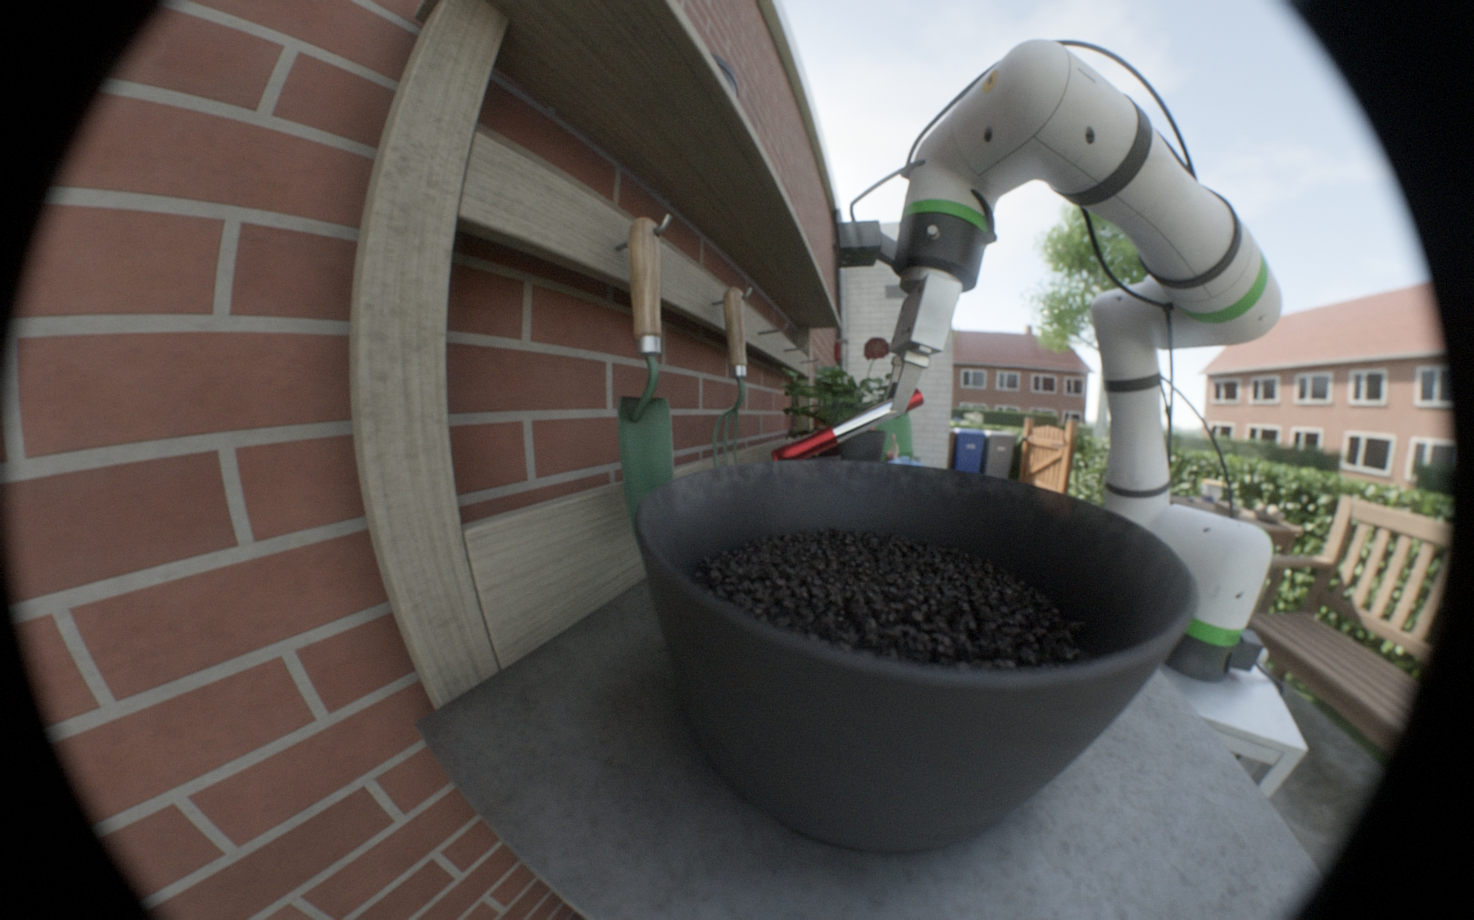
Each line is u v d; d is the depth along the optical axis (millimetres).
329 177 91
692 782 125
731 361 436
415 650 137
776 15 683
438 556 154
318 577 121
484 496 237
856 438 701
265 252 75
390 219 104
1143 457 331
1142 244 161
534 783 112
